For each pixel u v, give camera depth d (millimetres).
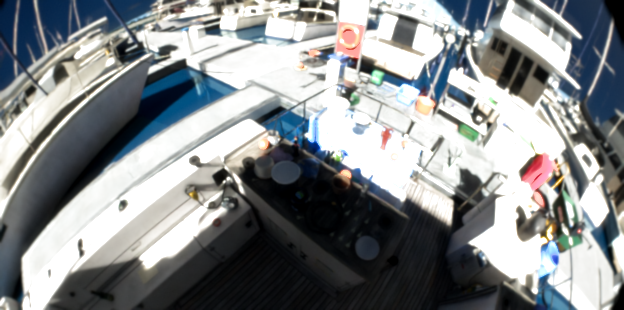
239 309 1316
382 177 1925
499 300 633
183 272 1197
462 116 2998
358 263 913
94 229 819
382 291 1448
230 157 1382
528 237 820
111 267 874
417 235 1814
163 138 2721
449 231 1818
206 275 1485
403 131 3021
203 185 1386
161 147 2574
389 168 1790
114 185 2027
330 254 969
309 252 1272
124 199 1014
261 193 1189
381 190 1711
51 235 1206
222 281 1468
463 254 1365
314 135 2286
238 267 1574
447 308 1123
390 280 1514
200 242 1256
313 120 2140
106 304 744
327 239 1005
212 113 3173
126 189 2010
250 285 1473
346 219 1089
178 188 1196
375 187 1732
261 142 1401
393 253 1695
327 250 964
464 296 1019
